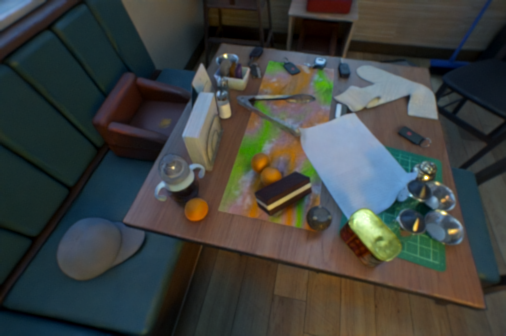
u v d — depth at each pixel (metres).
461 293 0.484
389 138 0.702
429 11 1.899
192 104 0.735
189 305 1.138
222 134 0.715
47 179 0.868
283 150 0.680
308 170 0.643
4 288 0.793
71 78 0.916
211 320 1.104
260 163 0.600
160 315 0.845
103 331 0.754
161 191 0.614
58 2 0.882
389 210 0.578
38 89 0.826
